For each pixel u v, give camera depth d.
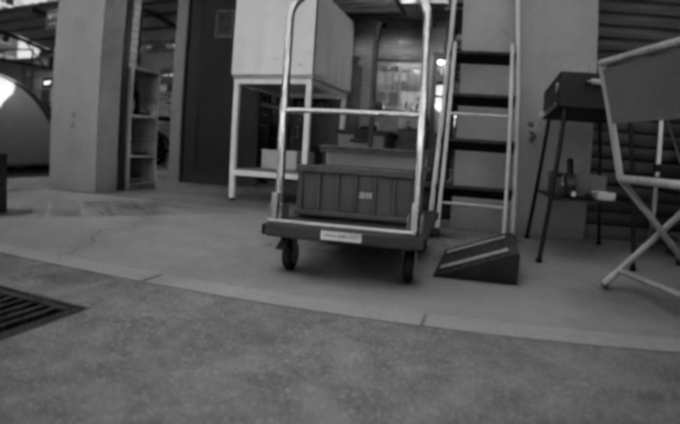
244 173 3.469
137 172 4.084
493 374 0.873
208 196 3.694
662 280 1.683
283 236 1.473
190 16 4.833
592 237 2.727
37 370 0.738
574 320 1.202
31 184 3.804
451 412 0.730
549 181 2.387
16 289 1.135
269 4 3.309
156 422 0.639
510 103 2.438
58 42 3.441
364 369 0.876
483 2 2.638
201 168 4.864
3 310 0.987
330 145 1.858
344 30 3.826
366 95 8.172
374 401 0.756
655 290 1.532
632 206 1.836
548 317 1.223
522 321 1.186
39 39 9.429
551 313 1.258
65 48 3.425
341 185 1.596
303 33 3.259
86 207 2.690
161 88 9.273
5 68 9.057
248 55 3.369
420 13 7.450
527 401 0.768
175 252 1.723
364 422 0.691
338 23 3.666
